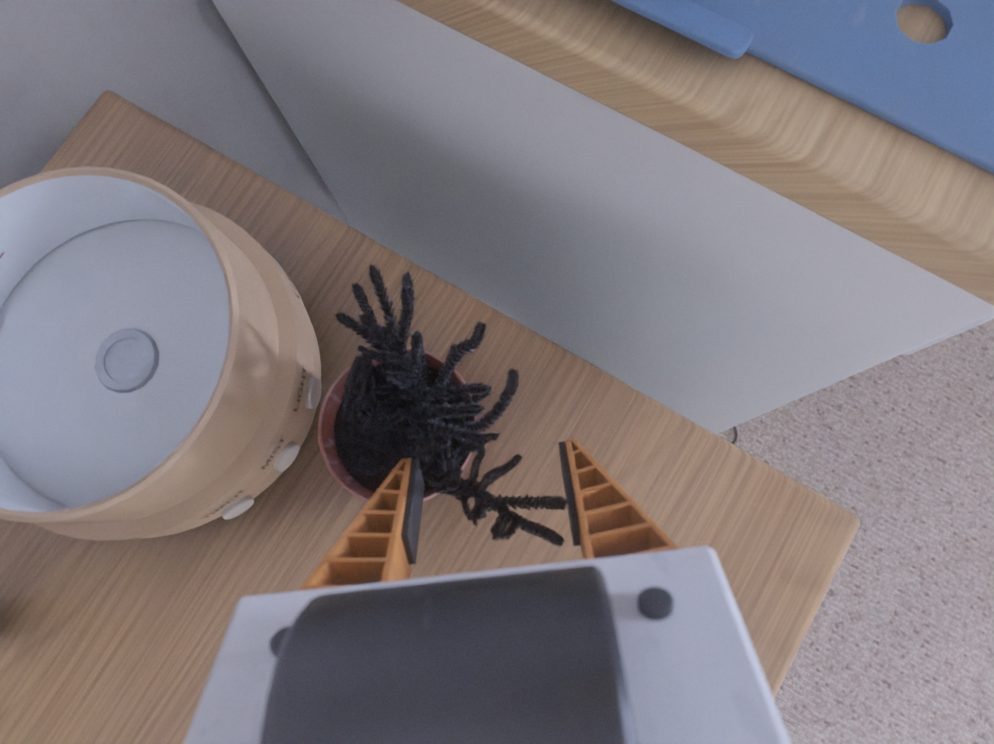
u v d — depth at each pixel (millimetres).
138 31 378
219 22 427
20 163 355
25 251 247
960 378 1058
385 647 90
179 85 425
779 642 264
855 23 225
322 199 656
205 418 203
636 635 112
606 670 84
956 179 217
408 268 302
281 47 386
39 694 270
